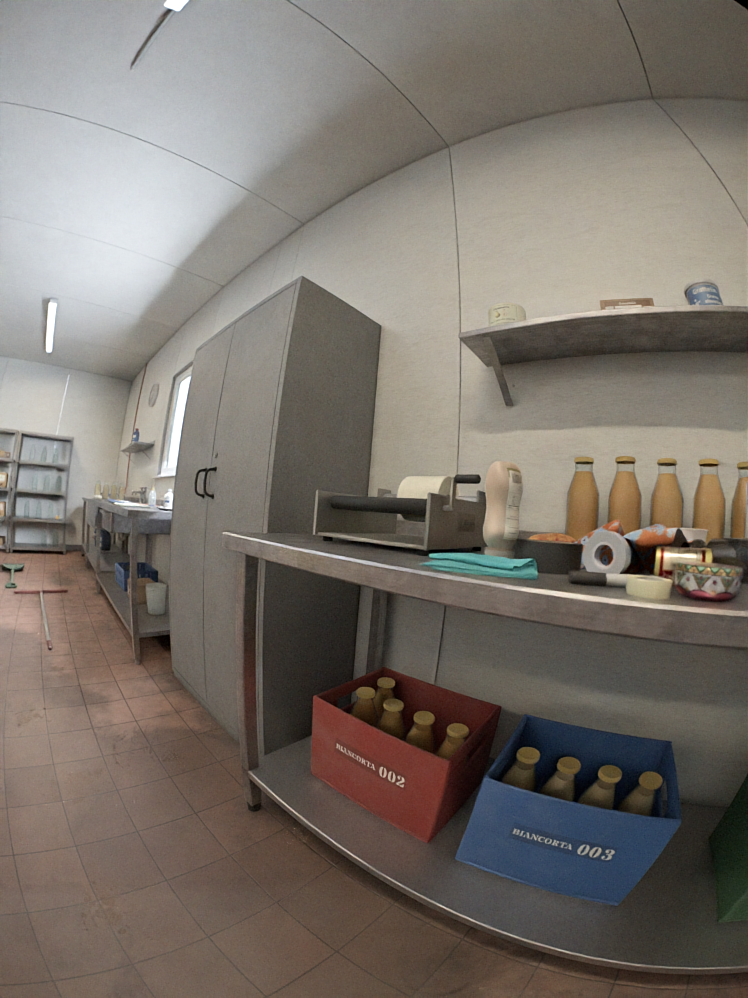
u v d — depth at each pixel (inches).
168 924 12.21
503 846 17.75
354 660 53.52
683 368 25.95
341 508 32.64
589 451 33.64
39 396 148.78
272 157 50.05
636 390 29.87
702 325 20.20
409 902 19.32
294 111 37.37
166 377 134.75
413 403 49.50
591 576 14.87
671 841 14.52
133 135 34.28
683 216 21.77
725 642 8.26
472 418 43.36
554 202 33.79
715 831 11.98
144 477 141.79
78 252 68.75
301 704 45.12
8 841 11.70
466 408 43.96
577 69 17.48
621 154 24.72
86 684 49.22
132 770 32.35
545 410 37.07
